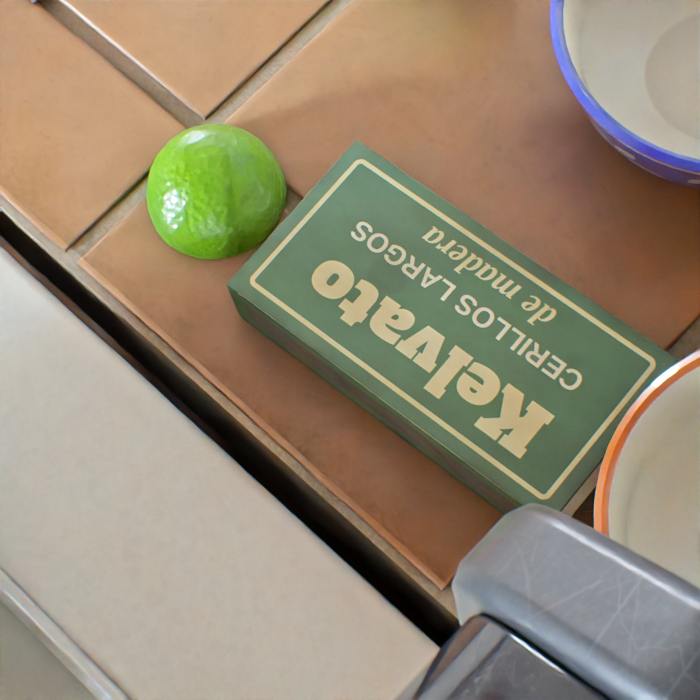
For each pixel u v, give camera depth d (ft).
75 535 1.644
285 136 1.765
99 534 1.641
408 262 1.598
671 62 1.718
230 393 1.664
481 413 1.534
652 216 1.685
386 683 1.556
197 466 1.656
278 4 1.827
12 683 1.669
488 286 1.580
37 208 1.766
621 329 1.549
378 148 1.748
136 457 1.667
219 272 1.715
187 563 1.620
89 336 1.724
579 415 1.523
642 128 1.674
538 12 1.787
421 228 1.610
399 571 1.617
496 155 1.730
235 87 1.796
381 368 1.561
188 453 1.662
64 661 1.670
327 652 1.573
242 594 1.603
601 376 1.534
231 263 1.717
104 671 1.593
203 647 1.588
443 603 1.569
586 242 1.682
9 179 1.783
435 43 1.787
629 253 1.673
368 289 1.592
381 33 1.799
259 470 1.863
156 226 1.721
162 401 1.688
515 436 1.522
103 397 1.695
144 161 1.773
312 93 1.781
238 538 1.624
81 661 1.597
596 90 1.676
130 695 1.580
